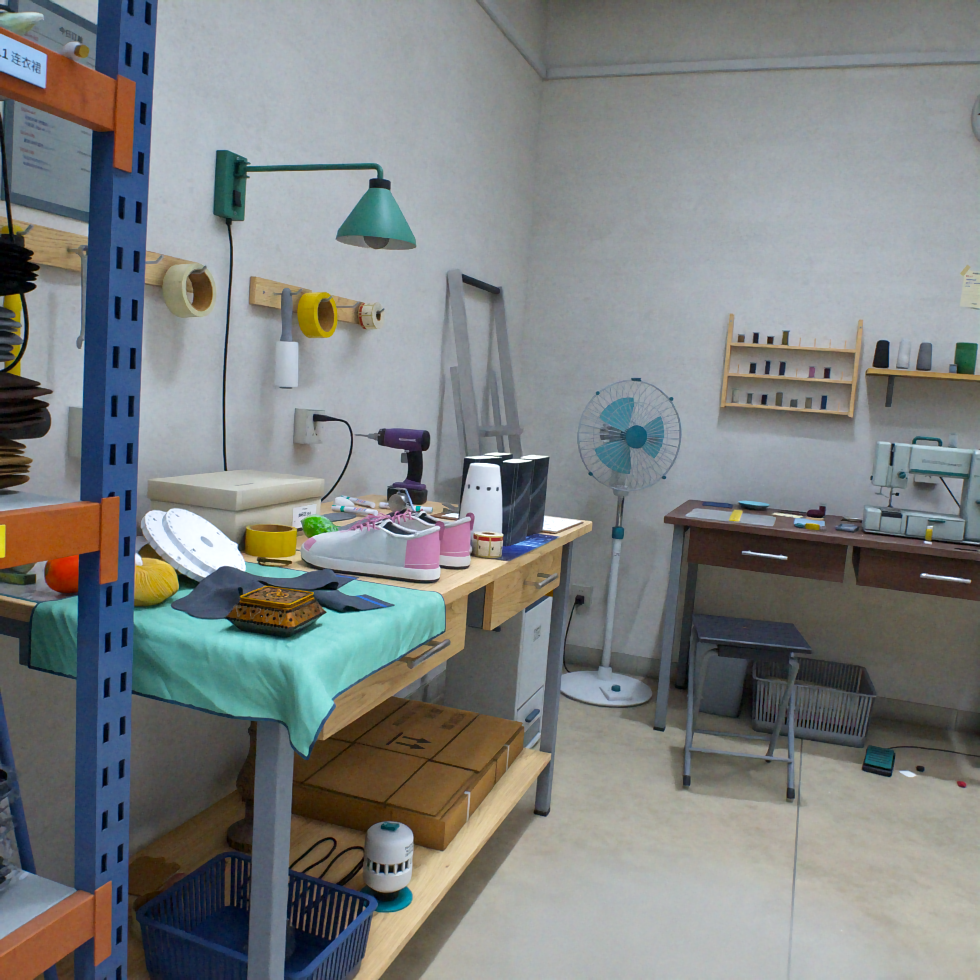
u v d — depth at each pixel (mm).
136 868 1635
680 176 3433
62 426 1486
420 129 2617
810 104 3251
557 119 3584
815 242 3282
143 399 1661
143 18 876
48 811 1541
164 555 1263
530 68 3445
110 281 876
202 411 1826
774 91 3291
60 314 1456
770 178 3320
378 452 2588
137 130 887
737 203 3368
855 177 3217
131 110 872
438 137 2738
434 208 2766
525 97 3427
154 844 1732
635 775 2657
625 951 1794
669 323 3490
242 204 1830
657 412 3532
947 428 3174
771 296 3350
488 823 1928
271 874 1080
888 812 2517
